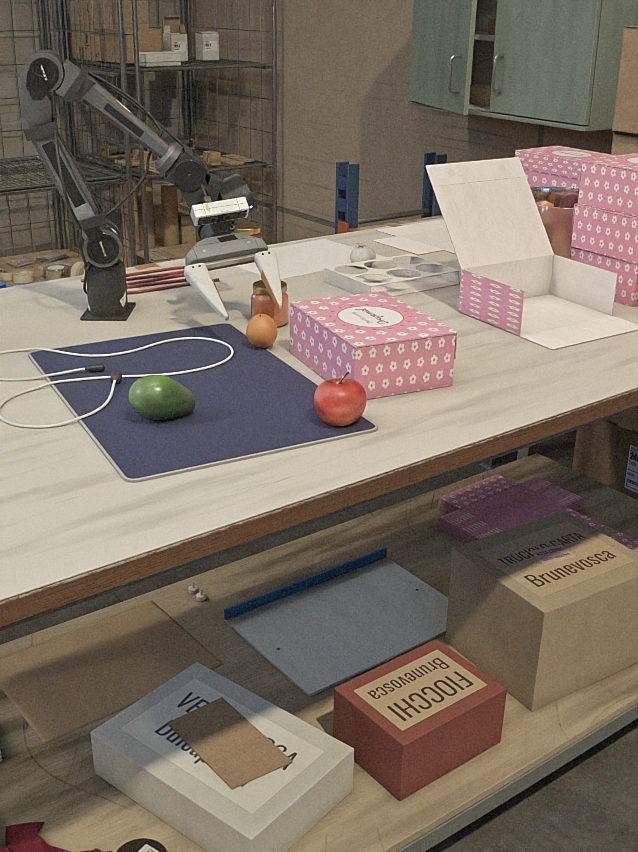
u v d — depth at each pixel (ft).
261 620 6.838
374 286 6.164
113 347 5.066
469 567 6.274
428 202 12.354
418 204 13.307
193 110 17.083
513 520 7.982
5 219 15.967
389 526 8.092
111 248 5.335
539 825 5.957
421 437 4.130
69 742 5.724
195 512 3.521
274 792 4.994
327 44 14.039
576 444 9.825
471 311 5.622
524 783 5.650
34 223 16.282
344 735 5.638
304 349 4.881
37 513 3.497
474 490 8.450
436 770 5.456
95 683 6.217
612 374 4.837
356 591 7.182
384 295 5.084
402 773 5.262
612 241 5.869
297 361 4.940
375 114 13.574
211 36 15.209
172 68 13.988
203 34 15.126
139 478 3.733
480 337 5.317
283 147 15.473
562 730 5.873
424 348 4.519
